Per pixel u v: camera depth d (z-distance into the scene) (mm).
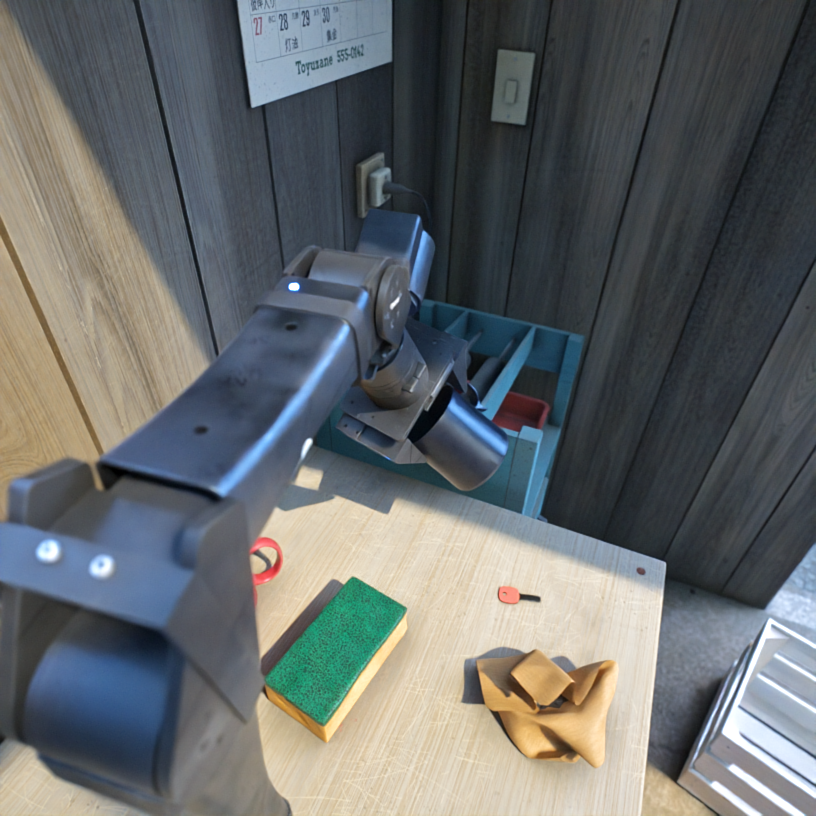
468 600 700
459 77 1115
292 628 666
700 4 912
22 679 217
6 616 210
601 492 1589
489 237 1282
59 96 455
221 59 599
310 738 575
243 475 229
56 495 215
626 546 1662
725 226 1081
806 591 1649
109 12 475
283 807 368
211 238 659
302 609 685
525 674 567
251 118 666
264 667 630
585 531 1702
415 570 731
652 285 1201
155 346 625
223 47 597
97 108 487
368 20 828
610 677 582
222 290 703
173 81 551
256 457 238
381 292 356
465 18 1053
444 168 1231
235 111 639
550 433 1290
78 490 226
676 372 1292
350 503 815
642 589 719
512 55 1047
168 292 621
